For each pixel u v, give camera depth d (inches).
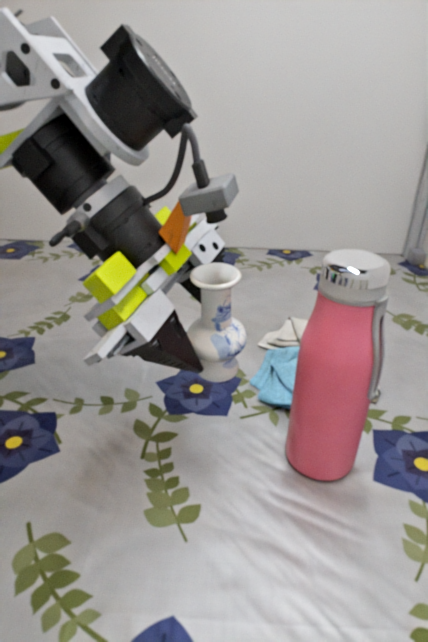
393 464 18.24
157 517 15.92
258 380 22.71
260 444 19.09
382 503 16.60
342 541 15.24
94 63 32.54
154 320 13.26
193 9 30.59
